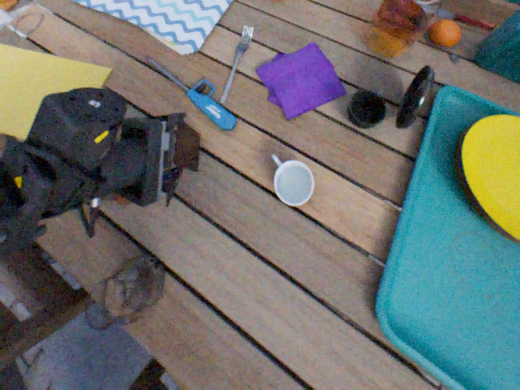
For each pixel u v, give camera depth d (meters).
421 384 0.357
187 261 0.438
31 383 0.880
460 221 0.444
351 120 0.506
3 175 0.249
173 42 0.653
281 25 0.675
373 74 0.592
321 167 0.500
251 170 0.504
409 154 0.504
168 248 0.449
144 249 0.460
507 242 0.426
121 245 0.454
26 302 0.428
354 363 0.370
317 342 0.382
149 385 0.396
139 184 0.359
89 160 0.261
